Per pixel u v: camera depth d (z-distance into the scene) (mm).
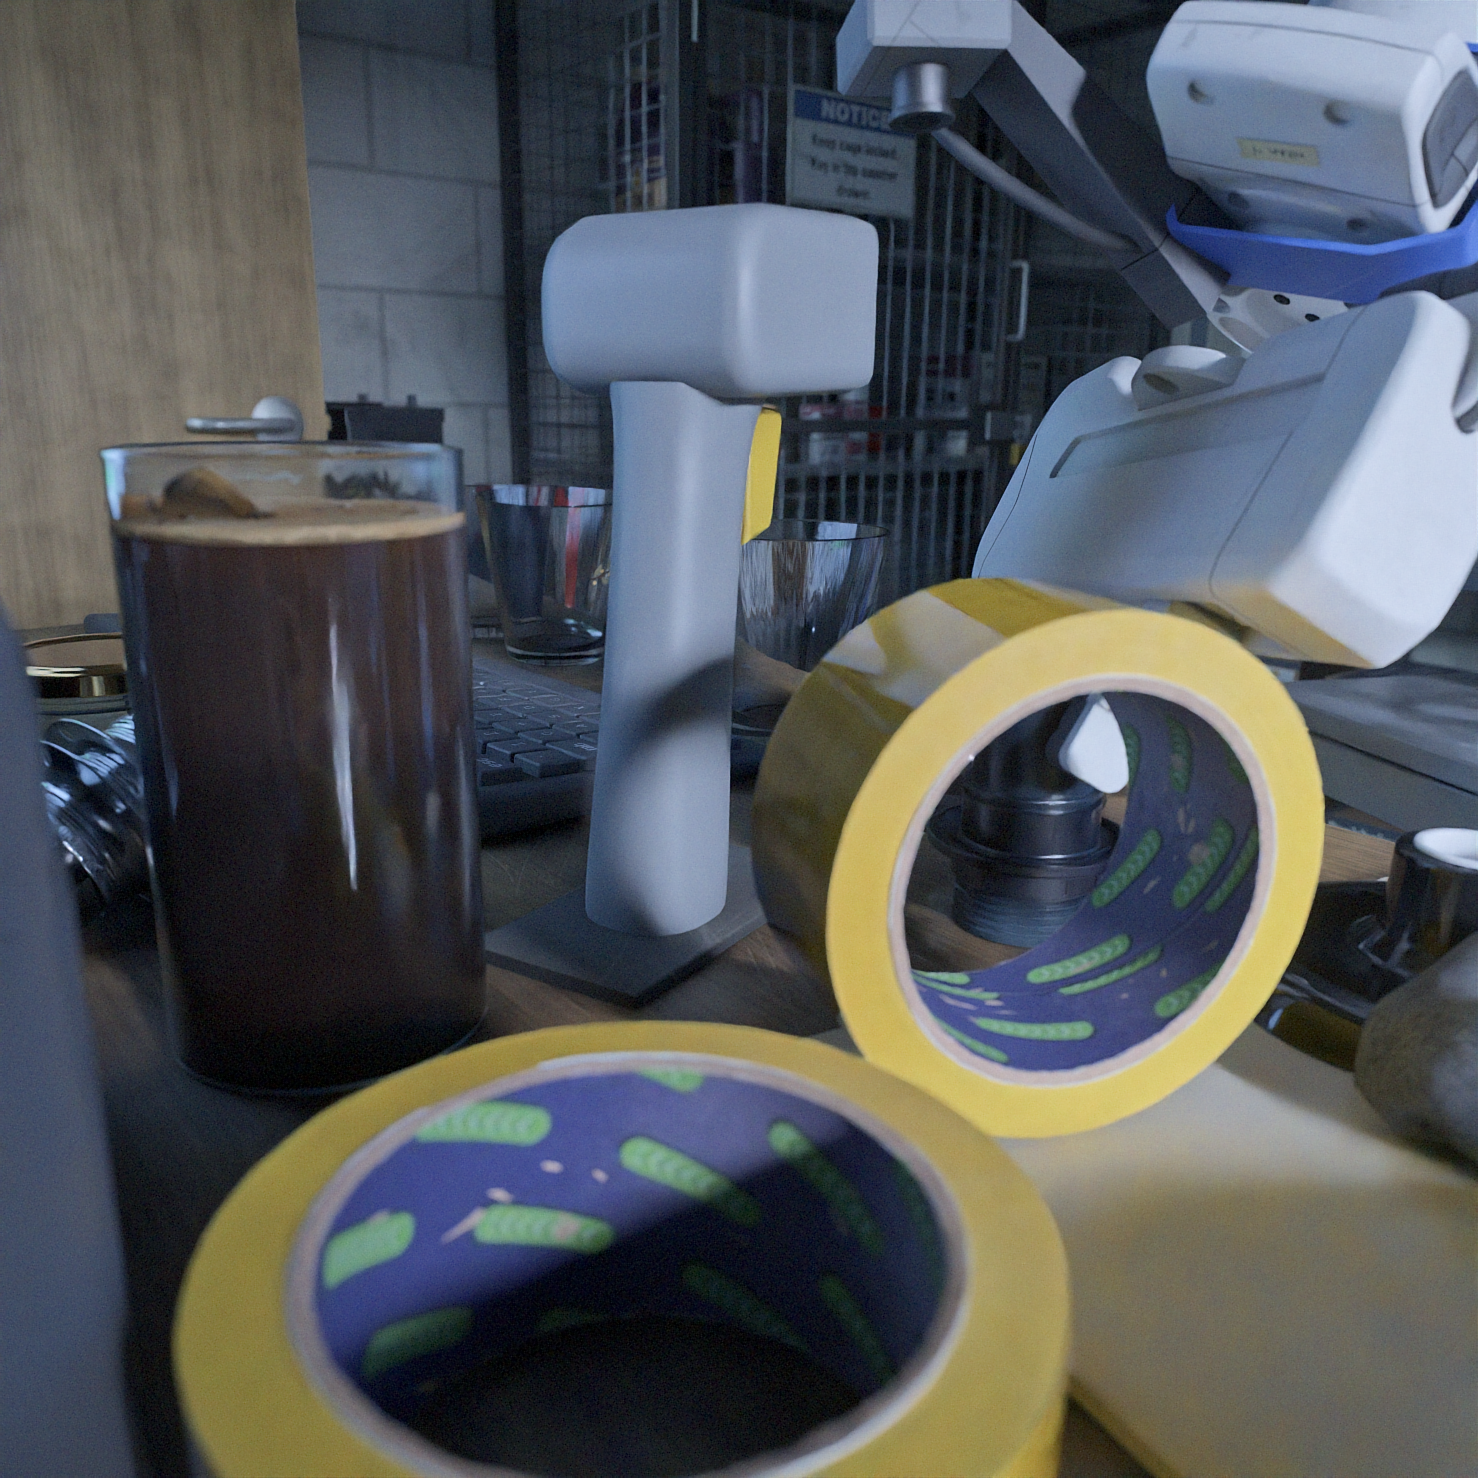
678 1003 310
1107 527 342
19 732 124
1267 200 313
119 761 342
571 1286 199
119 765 341
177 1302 207
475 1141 184
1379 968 297
